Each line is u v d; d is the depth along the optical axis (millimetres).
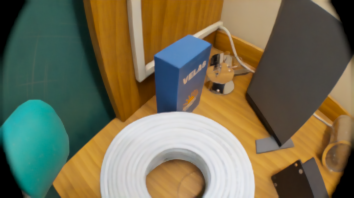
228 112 270
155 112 263
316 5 101
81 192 167
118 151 161
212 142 174
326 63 115
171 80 175
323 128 250
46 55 126
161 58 165
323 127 252
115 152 160
